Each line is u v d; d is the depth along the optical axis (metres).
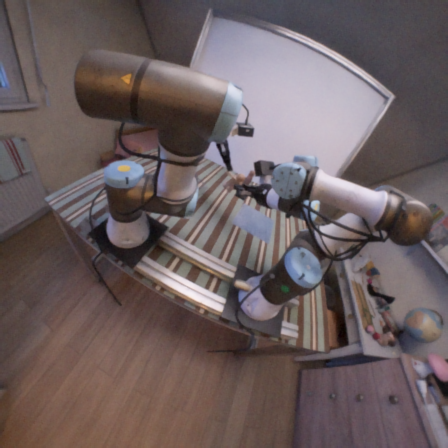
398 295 0.762
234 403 0.614
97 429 0.317
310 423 0.480
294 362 0.909
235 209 0.767
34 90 0.488
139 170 0.297
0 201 0.517
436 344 0.398
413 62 0.408
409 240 0.150
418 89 0.493
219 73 0.740
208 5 0.605
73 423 0.294
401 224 0.153
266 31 0.531
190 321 0.948
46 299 0.595
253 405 0.623
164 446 0.360
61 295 0.664
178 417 0.482
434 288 0.541
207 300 0.365
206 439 0.430
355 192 0.199
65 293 0.687
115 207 0.296
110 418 0.371
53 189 0.955
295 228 0.857
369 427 0.287
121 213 0.290
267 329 0.349
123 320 0.770
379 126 0.896
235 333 0.986
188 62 1.181
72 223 0.375
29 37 0.324
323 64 0.556
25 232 0.753
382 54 0.475
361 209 0.197
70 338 0.540
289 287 0.276
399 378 0.323
